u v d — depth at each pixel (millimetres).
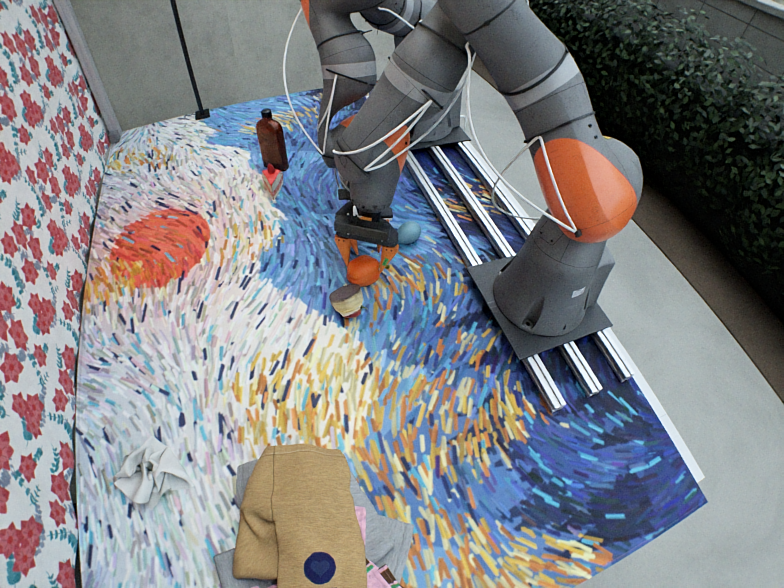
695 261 2436
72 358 902
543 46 588
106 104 1361
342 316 1025
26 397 676
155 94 1979
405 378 935
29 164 850
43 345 788
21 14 855
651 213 2683
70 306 945
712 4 2351
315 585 623
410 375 940
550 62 601
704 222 2511
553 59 600
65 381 839
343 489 762
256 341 974
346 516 726
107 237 1158
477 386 929
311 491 728
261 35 2327
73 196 1092
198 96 1489
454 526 753
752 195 1941
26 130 839
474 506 776
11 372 644
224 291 1056
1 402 594
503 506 776
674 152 2568
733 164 2177
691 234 2587
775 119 2253
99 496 735
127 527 706
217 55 1965
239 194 1279
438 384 929
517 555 721
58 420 767
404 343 988
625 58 2583
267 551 678
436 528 750
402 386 923
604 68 2875
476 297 1075
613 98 2906
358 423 869
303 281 1084
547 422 882
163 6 1656
